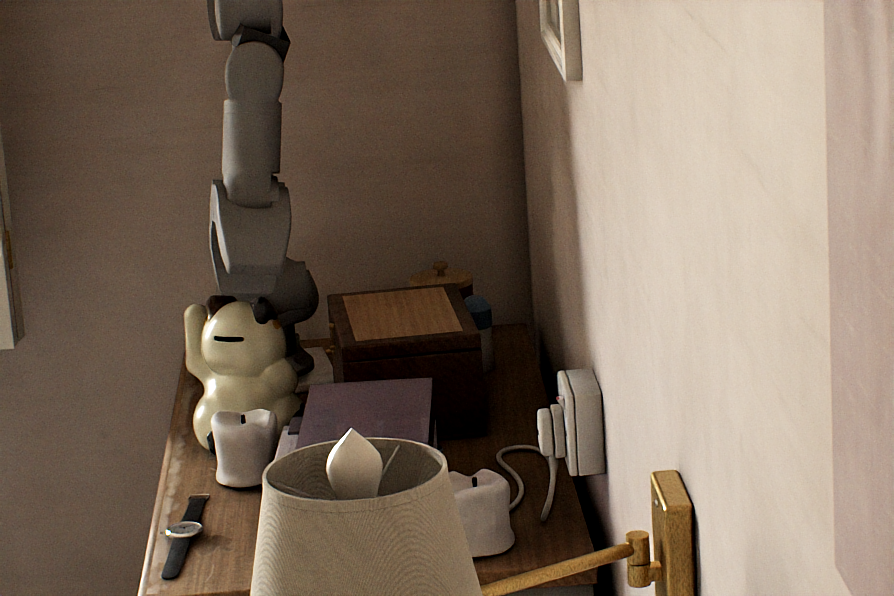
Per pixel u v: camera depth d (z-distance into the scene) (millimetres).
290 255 3208
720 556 1590
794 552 1299
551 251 2838
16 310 3046
